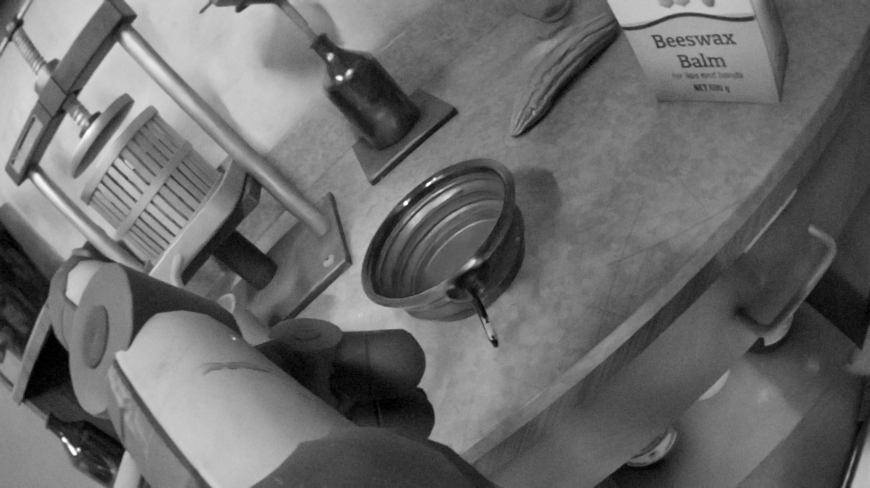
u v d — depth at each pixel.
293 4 0.608
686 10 0.244
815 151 0.240
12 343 0.398
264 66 0.641
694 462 0.775
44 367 0.528
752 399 0.770
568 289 0.280
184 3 0.545
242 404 0.054
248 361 0.065
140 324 0.064
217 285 0.755
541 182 0.365
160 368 0.058
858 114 0.280
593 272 0.276
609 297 0.257
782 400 0.719
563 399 0.257
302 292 0.480
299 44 0.642
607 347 0.246
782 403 0.716
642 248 0.262
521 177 0.386
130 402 0.055
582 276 0.279
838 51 0.227
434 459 0.050
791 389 0.717
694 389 0.357
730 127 0.270
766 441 0.694
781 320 0.293
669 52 0.285
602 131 0.357
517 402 0.251
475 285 0.291
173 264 0.402
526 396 0.250
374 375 0.144
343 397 0.144
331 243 0.510
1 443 0.465
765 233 0.291
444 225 0.385
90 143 0.356
